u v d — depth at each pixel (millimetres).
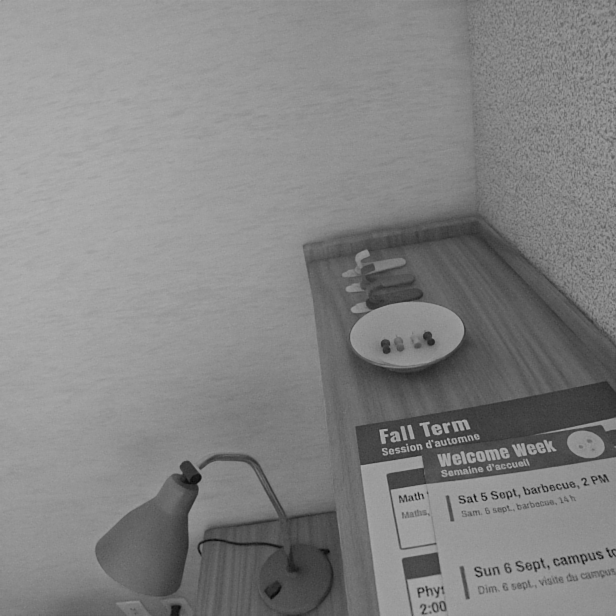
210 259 698
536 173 477
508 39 466
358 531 295
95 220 652
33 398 800
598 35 321
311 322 767
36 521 973
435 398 392
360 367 445
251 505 982
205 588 874
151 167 623
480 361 424
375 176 657
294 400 844
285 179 649
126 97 574
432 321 467
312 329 773
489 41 514
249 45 558
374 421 381
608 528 260
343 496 321
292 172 645
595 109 348
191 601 1177
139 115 587
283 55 568
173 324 748
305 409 857
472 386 397
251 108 597
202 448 887
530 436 336
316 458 923
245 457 676
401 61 582
